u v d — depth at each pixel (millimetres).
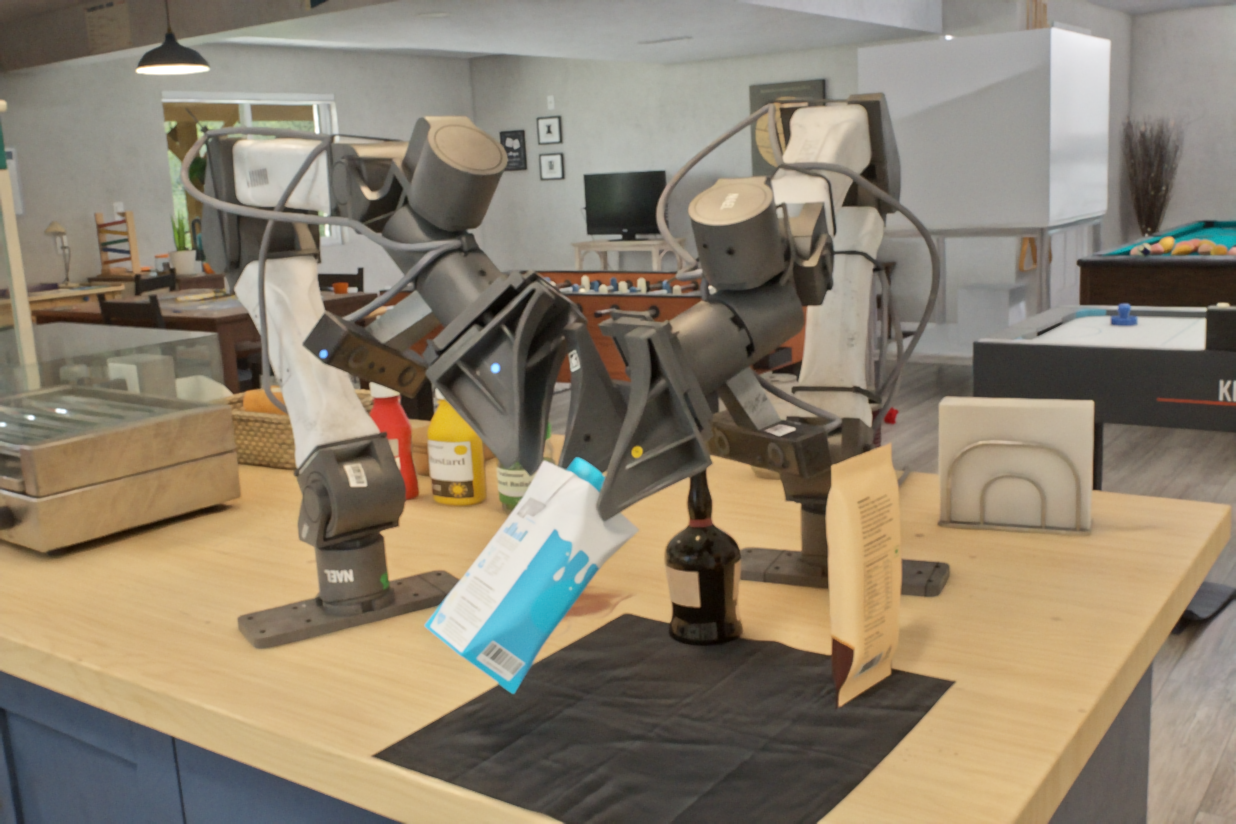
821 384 1069
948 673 900
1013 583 1078
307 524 1048
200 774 983
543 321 865
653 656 959
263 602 1136
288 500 1501
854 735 810
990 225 6166
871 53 6347
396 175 865
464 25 6249
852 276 1080
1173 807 2372
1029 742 788
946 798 725
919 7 7712
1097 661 905
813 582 1095
